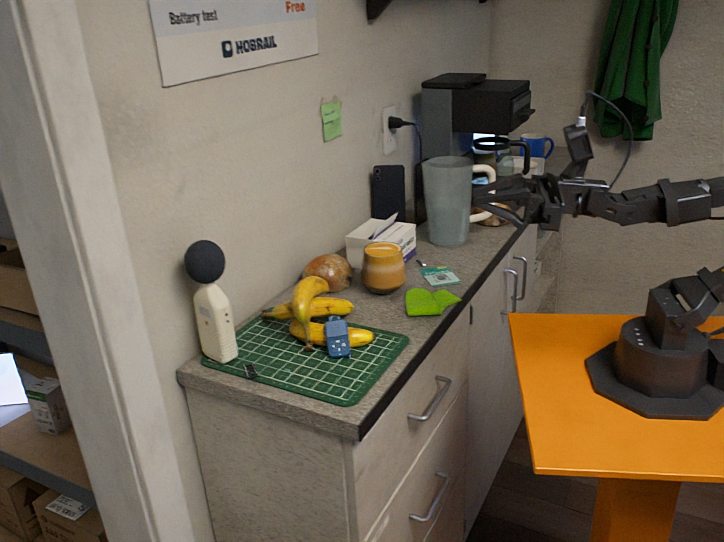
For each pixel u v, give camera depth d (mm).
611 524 1065
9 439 1489
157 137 917
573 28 2071
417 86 1710
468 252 1408
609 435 877
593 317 1180
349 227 1491
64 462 1406
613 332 1128
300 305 1030
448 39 1854
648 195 854
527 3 2107
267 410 955
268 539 1113
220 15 988
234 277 1131
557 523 1822
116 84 838
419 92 1728
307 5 1190
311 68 1242
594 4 2014
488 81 1679
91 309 860
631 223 862
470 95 1565
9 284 1197
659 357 911
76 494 1351
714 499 1877
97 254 836
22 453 1440
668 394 929
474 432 1557
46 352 1171
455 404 1365
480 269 1322
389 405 1020
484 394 1586
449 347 1259
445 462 1368
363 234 1341
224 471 1093
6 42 724
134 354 923
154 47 885
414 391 1116
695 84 1970
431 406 1122
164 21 890
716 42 1901
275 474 1027
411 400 1110
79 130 781
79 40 761
